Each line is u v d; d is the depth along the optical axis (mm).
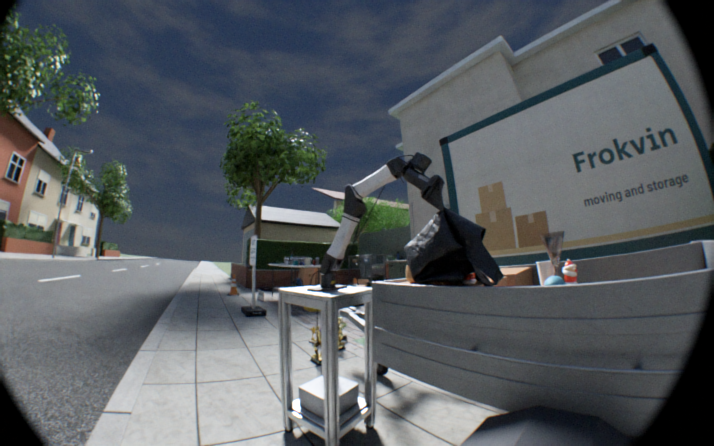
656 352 175
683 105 733
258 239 6916
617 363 232
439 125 6002
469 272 665
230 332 2183
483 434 344
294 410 799
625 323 242
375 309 882
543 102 1914
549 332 371
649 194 1042
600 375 252
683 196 786
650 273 547
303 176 7454
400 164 879
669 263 476
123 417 593
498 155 2375
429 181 808
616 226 1274
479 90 4964
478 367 494
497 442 286
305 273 6057
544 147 1916
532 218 1980
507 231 2200
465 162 2758
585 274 824
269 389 1154
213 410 856
